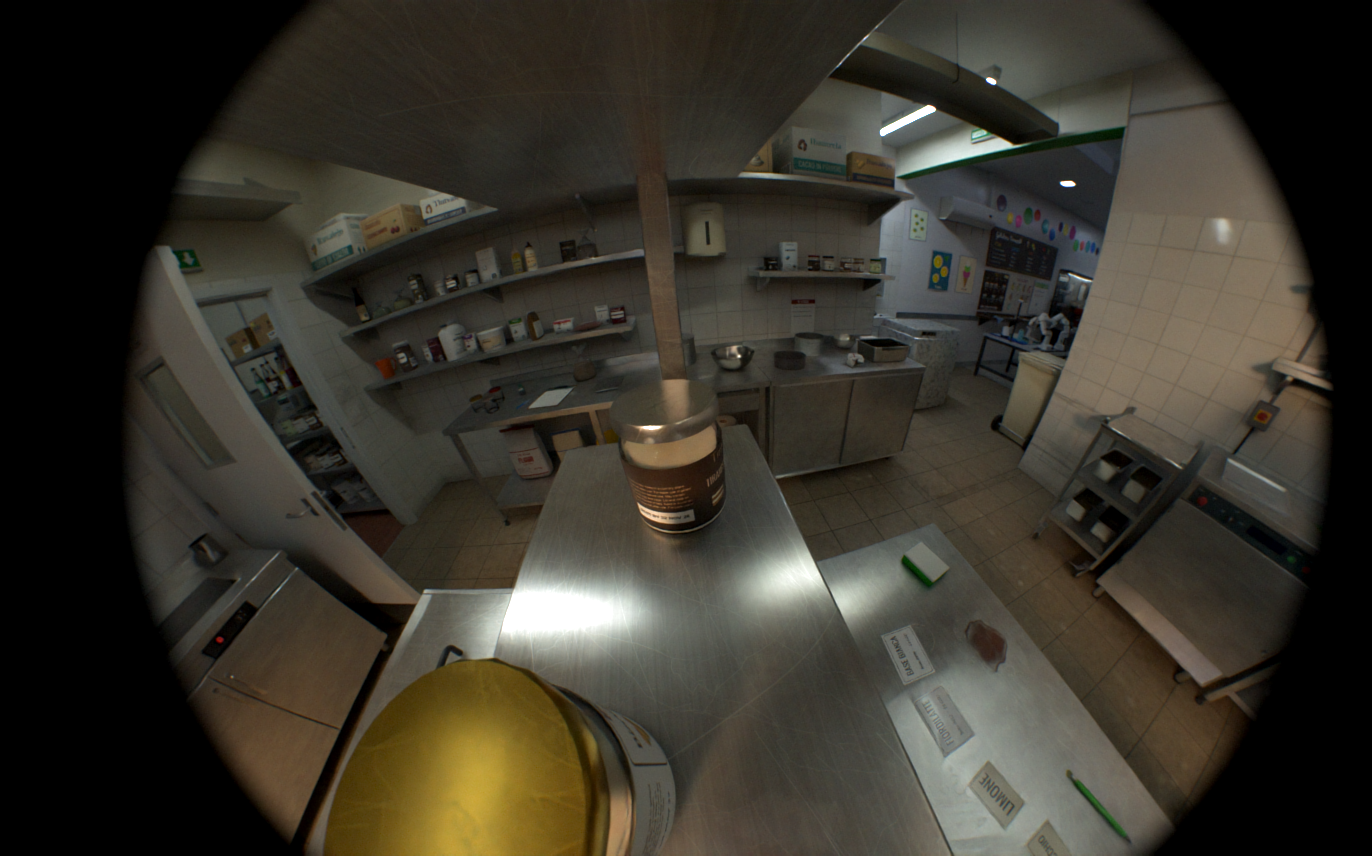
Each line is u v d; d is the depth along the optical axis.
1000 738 0.277
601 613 0.195
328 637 0.652
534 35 0.050
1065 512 1.325
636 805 0.056
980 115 1.177
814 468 2.155
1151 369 0.963
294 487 0.595
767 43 0.070
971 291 3.677
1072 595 1.063
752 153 0.194
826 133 1.280
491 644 0.348
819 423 1.958
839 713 0.129
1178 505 0.613
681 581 0.221
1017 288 3.740
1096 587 1.043
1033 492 1.810
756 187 1.540
